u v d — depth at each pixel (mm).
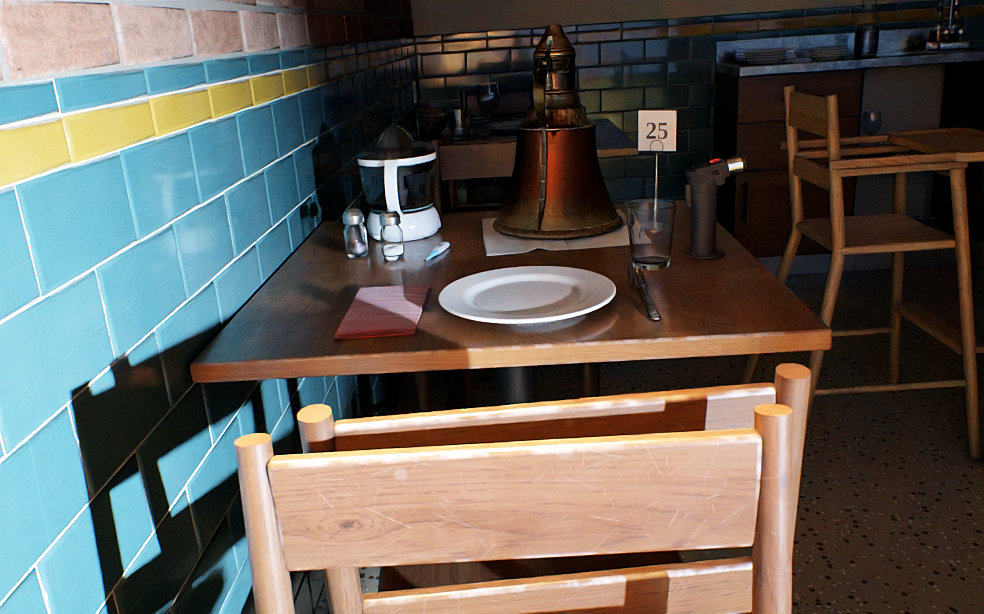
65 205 791
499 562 1100
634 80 3796
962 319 2070
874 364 2747
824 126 1988
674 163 3911
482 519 589
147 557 920
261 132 1415
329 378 1805
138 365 922
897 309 2414
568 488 581
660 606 714
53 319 760
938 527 1883
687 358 2897
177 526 1002
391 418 631
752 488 580
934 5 3669
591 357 1031
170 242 1023
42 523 726
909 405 2455
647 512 587
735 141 3498
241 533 1215
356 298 1234
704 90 3804
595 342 1026
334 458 578
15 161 715
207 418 1115
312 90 1791
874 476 2102
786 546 586
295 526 591
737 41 3719
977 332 2948
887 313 3184
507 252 1451
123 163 914
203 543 1075
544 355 1031
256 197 1368
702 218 1320
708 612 719
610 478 578
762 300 1129
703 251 1336
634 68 3780
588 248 1445
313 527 591
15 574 685
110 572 838
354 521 590
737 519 588
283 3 1603
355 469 577
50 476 742
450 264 1405
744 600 717
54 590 739
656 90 3809
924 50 3616
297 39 1690
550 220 1501
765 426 570
